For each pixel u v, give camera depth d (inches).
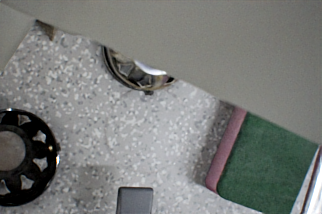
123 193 22.40
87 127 23.51
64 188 23.55
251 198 23.98
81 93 23.32
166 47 1.99
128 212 22.52
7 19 3.16
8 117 22.53
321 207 26.06
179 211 24.72
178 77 2.07
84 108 23.41
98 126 23.60
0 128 22.70
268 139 23.87
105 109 23.60
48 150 22.35
